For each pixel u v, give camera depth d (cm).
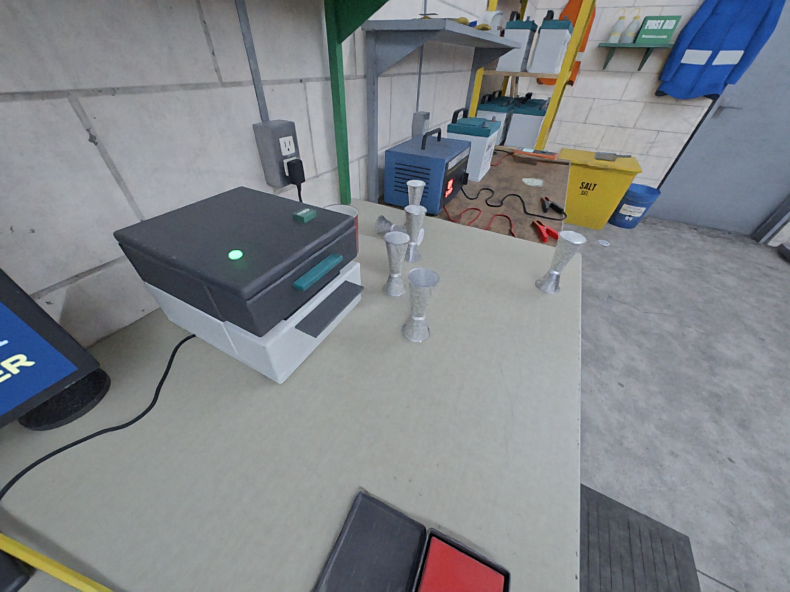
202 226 36.9
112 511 27.1
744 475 114.1
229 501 27.9
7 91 29.4
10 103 29.8
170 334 44.1
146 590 23.2
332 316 37.0
